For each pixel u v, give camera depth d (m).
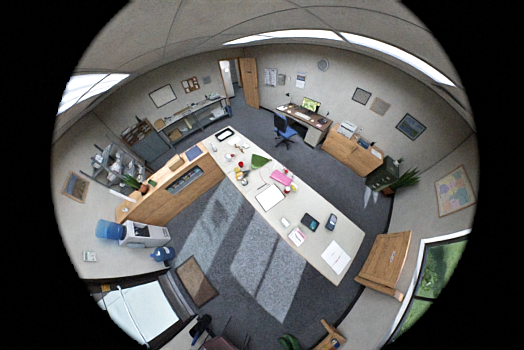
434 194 0.762
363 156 2.009
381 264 0.924
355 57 1.233
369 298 0.737
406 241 0.788
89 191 0.589
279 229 0.996
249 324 0.865
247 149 1.633
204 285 1.211
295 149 2.915
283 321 0.892
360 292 0.956
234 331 0.765
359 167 2.236
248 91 3.979
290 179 1.306
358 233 0.896
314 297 1.096
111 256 0.504
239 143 1.718
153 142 2.540
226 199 2.143
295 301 1.091
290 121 3.246
